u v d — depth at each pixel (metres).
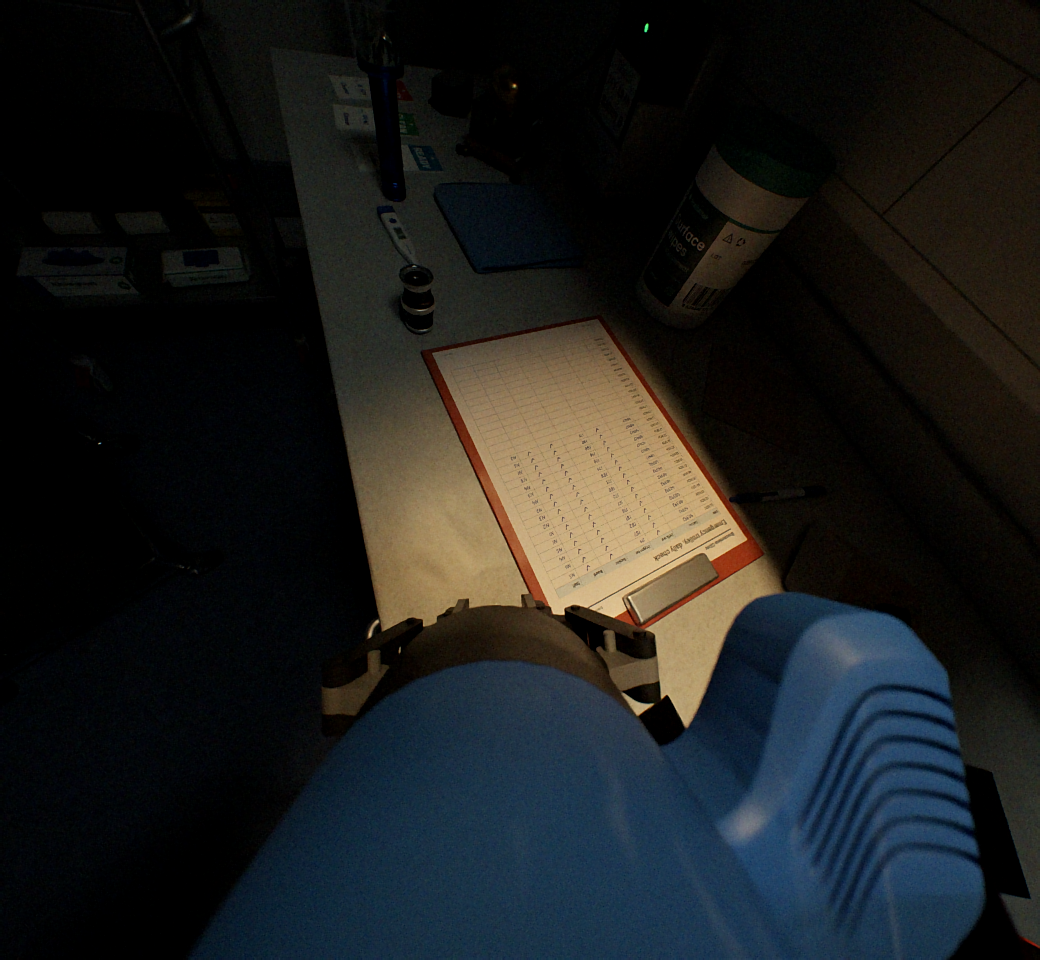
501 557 0.279
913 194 0.302
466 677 0.059
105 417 1.110
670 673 0.269
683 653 0.277
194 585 0.977
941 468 0.355
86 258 0.908
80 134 0.990
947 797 0.054
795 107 0.362
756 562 0.325
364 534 0.266
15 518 0.575
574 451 0.329
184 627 0.935
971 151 0.270
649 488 0.329
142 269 1.011
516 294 0.407
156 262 1.031
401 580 0.257
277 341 1.347
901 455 0.381
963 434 0.348
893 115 0.302
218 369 1.252
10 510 0.575
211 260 1.005
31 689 0.830
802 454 0.395
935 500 0.364
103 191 1.088
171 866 0.762
